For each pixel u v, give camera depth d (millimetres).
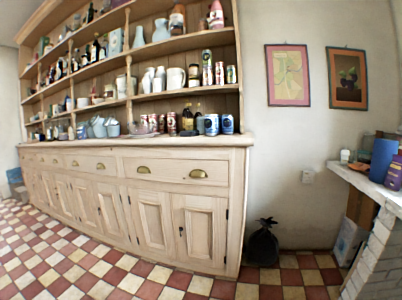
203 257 990
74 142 1128
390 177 427
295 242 1115
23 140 2229
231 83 883
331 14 723
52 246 1140
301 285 799
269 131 1035
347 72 782
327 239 1026
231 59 992
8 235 1115
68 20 1357
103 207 1202
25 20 1330
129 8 940
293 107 956
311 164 985
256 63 969
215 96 1076
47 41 1358
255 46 945
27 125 1791
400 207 321
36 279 762
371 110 774
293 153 1012
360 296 428
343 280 731
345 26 712
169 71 1003
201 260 1004
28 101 1660
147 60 1167
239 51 816
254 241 1045
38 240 1171
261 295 795
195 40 908
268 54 927
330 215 993
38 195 1684
